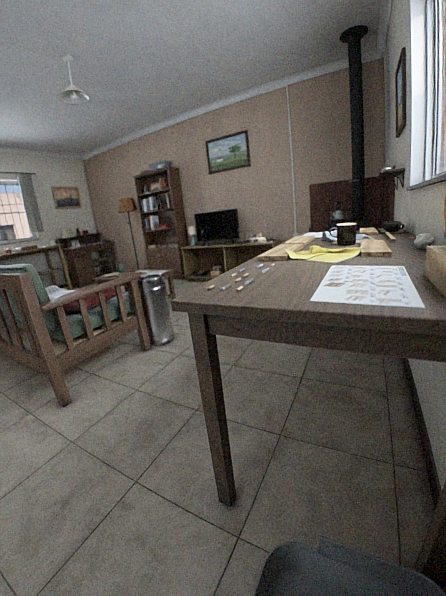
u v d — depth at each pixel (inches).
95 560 26.89
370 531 26.83
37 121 127.05
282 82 119.09
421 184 43.08
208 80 113.58
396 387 49.85
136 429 47.84
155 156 168.11
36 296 50.22
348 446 38.72
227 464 30.56
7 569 25.85
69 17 65.72
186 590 23.74
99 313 68.06
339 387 52.74
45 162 176.17
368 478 33.10
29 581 24.76
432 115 50.13
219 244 149.24
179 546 28.00
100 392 60.46
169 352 77.05
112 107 127.31
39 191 174.29
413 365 48.49
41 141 155.17
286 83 118.67
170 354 75.71
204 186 157.63
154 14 70.05
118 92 113.25
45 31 69.05
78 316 65.15
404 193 64.54
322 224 131.32
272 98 124.13
